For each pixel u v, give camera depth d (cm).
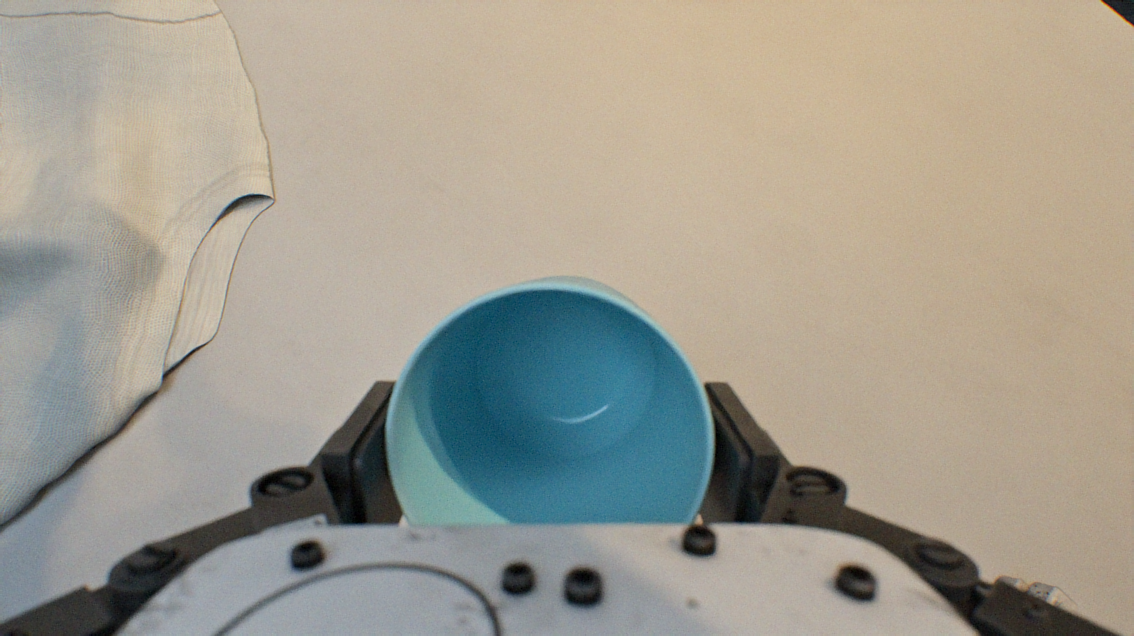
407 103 39.0
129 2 38.1
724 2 42.6
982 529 35.4
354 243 36.6
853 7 43.4
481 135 38.8
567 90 40.1
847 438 36.1
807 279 38.2
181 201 36.1
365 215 37.0
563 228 37.8
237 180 36.0
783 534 8.3
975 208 40.3
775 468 11.5
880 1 43.7
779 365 36.8
